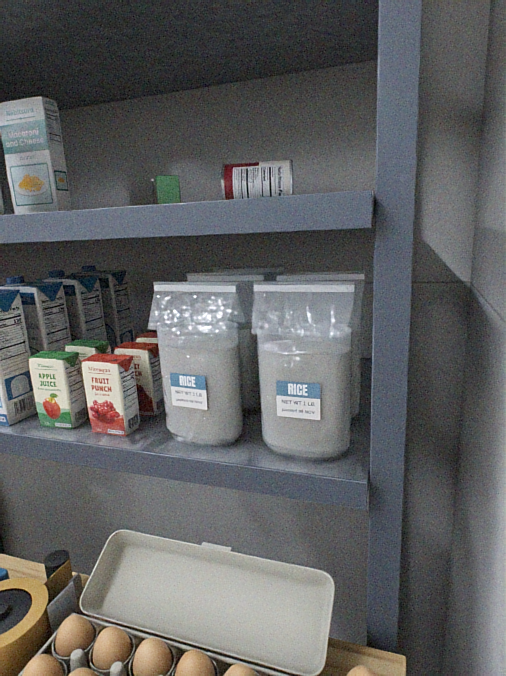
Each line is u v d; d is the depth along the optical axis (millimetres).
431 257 822
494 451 534
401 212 412
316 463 517
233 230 448
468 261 804
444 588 976
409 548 979
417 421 905
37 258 1115
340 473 494
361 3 565
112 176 992
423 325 856
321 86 812
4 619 516
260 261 930
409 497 950
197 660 453
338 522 1021
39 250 1107
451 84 747
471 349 762
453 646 845
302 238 890
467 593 699
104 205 1017
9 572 663
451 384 866
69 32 607
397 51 382
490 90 670
